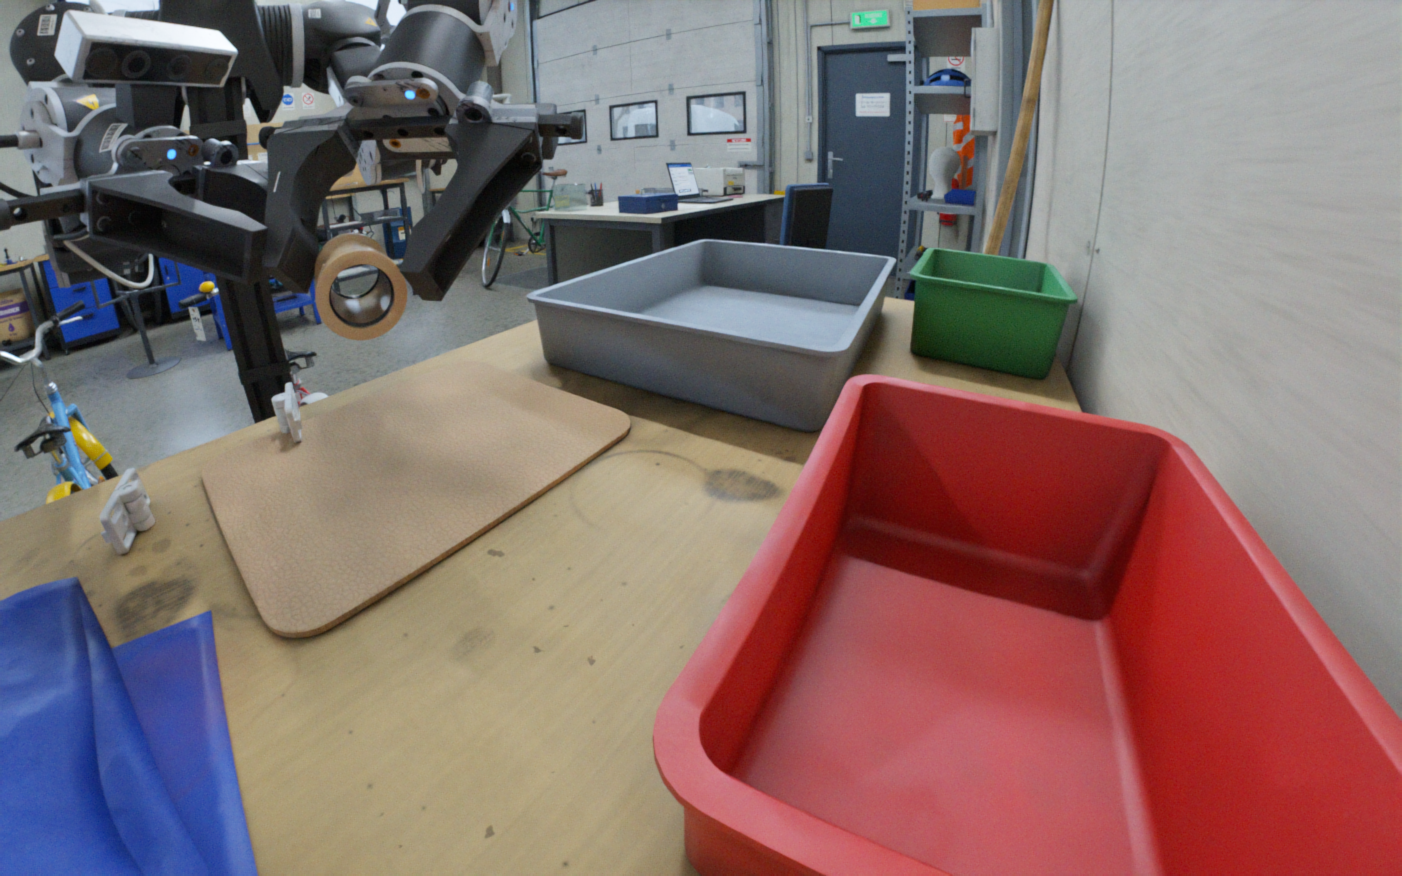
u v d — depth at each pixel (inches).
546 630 7.50
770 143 171.91
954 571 7.51
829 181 166.13
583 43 211.10
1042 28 20.70
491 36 9.49
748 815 2.37
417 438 13.45
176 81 7.62
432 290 7.47
